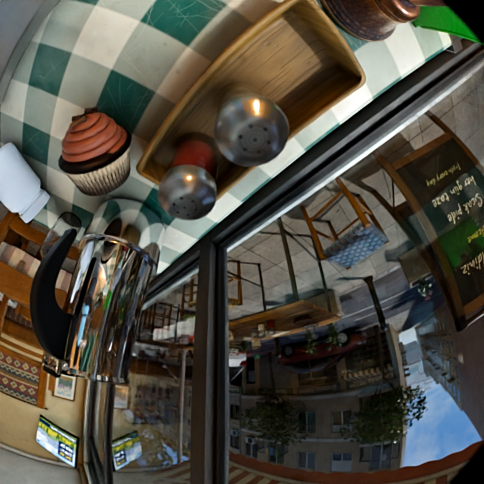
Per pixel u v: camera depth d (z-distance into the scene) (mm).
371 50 64
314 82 100
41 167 154
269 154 83
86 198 200
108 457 629
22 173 128
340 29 60
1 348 322
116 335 131
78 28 54
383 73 77
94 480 629
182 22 70
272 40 78
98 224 168
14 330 1394
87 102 111
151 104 123
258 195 471
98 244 160
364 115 263
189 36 80
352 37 62
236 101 68
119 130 116
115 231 166
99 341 118
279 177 429
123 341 136
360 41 62
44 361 89
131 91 111
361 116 269
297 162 394
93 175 115
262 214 472
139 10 57
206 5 60
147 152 129
